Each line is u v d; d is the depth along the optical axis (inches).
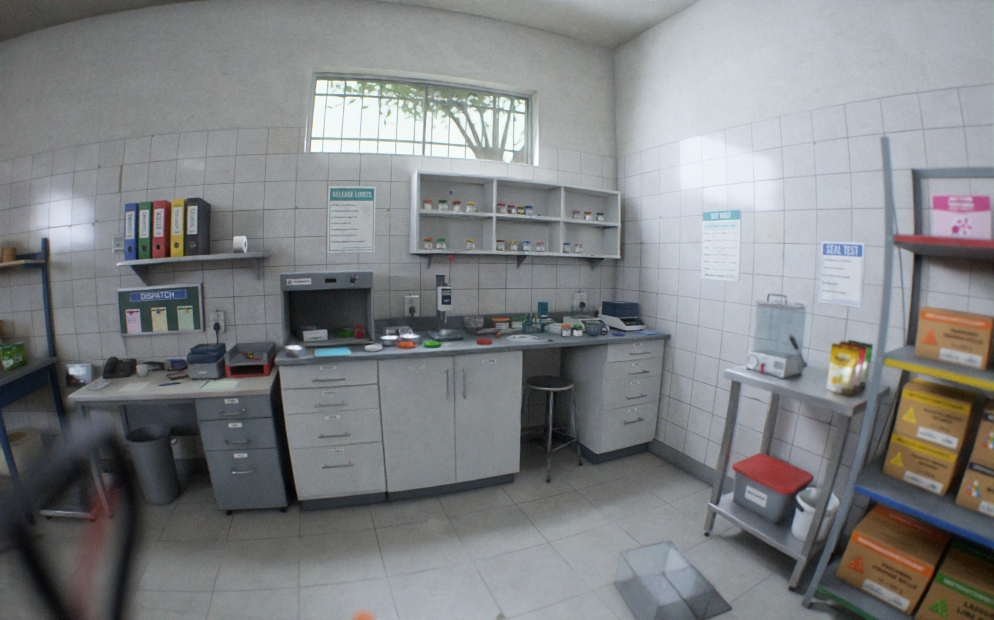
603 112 120.26
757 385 63.00
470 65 102.48
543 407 126.67
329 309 96.26
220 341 89.22
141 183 75.02
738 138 81.47
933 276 45.59
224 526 70.92
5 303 60.76
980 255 33.29
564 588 62.83
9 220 58.41
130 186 73.86
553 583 64.22
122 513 11.47
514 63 107.03
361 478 83.54
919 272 47.89
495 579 65.38
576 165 119.15
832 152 60.75
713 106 86.49
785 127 69.52
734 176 84.38
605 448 107.51
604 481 100.52
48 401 69.48
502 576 66.22
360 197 97.63
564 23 103.44
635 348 106.22
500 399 93.34
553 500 92.22
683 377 104.53
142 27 65.52
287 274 79.77
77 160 65.73
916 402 41.71
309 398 77.31
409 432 86.31
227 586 54.37
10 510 4.87
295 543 70.12
